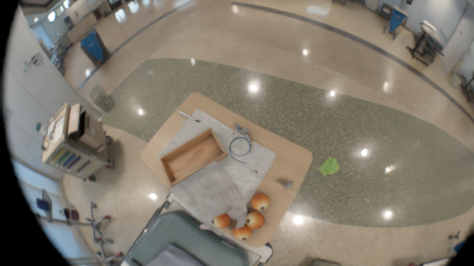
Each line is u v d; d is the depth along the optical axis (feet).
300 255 2.721
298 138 5.215
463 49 5.043
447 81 7.385
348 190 3.943
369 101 6.135
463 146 3.521
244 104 6.076
